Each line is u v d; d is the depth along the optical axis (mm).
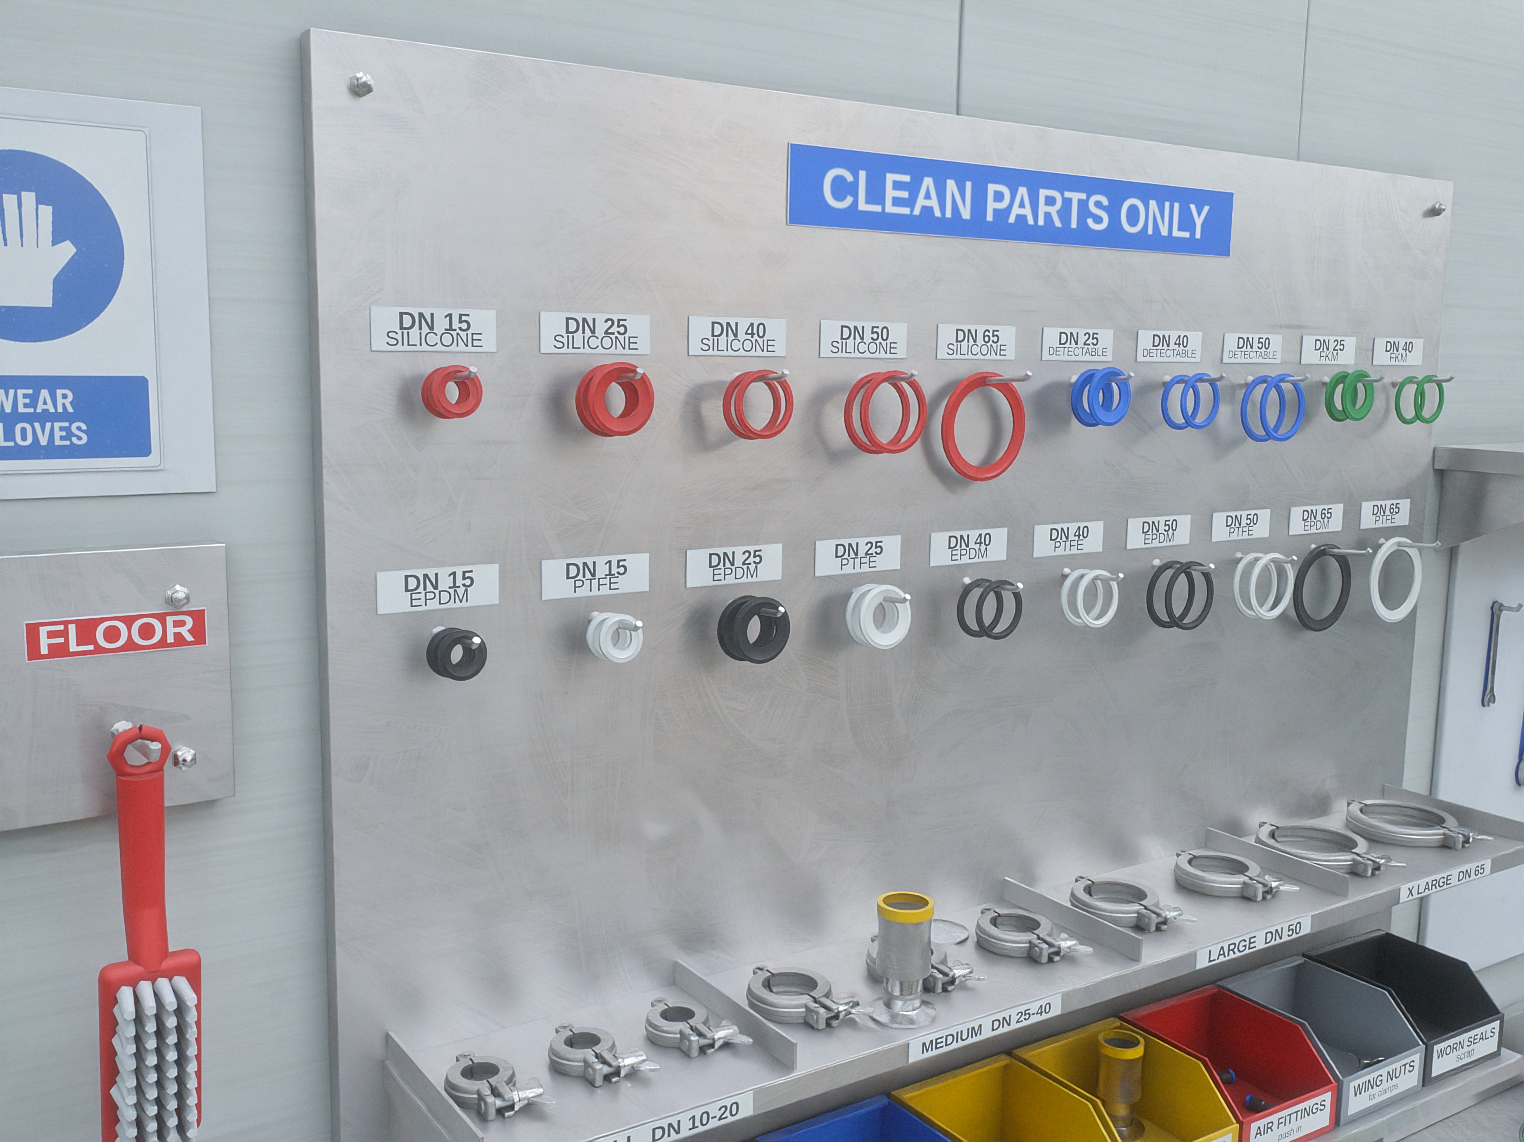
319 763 967
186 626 885
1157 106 1316
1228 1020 1451
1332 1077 1367
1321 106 1441
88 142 840
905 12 1149
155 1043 830
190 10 863
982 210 1189
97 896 900
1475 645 1702
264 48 889
